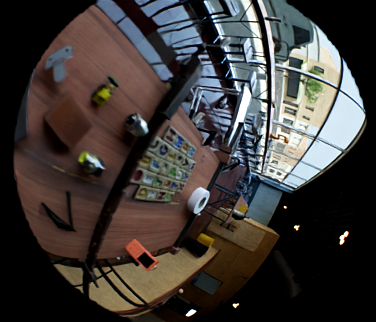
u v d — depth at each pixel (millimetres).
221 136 3520
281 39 3400
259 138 3433
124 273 1800
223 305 3721
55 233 211
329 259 1088
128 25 918
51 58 115
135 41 1087
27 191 136
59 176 226
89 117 258
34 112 135
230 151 961
